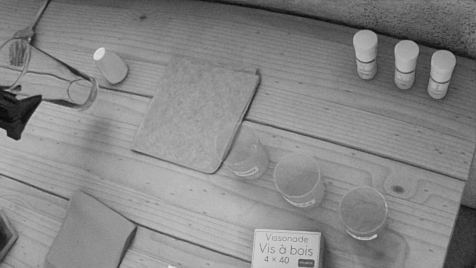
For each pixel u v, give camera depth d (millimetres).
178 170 718
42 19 763
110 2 770
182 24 763
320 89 747
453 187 728
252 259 655
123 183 711
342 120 740
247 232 706
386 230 714
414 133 740
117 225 684
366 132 738
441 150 737
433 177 729
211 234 703
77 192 689
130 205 706
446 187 727
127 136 724
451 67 655
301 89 746
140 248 696
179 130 719
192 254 698
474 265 1541
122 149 721
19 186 704
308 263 657
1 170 707
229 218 708
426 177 729
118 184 711
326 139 735
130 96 736
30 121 725
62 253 681
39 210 699
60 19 763
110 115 730
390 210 719
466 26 705
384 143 736
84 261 682
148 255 695
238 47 756
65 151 717
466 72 761
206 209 709
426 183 727
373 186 724
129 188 710
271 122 736
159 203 708
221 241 702
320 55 757
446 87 716
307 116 739
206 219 707
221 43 757
